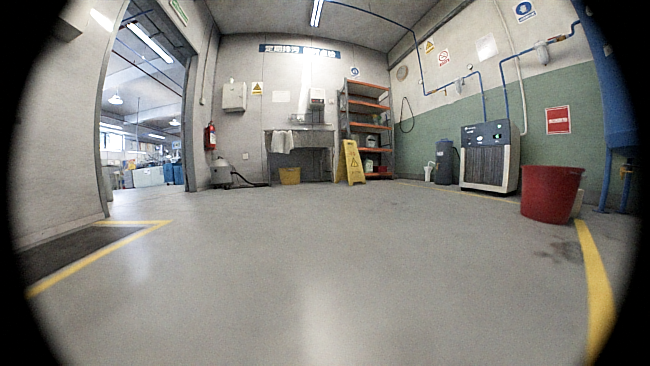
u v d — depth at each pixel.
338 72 2.256
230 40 1.666
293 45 1.965
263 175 2.242
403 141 2.499
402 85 2.241
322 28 1.828
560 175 0.214
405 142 2.450
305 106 2.229
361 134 2.553
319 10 1.417
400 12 1.356
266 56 1.901
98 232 0.265
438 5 1.025
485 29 0.697
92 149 0.336
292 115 2.203
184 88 1.278
